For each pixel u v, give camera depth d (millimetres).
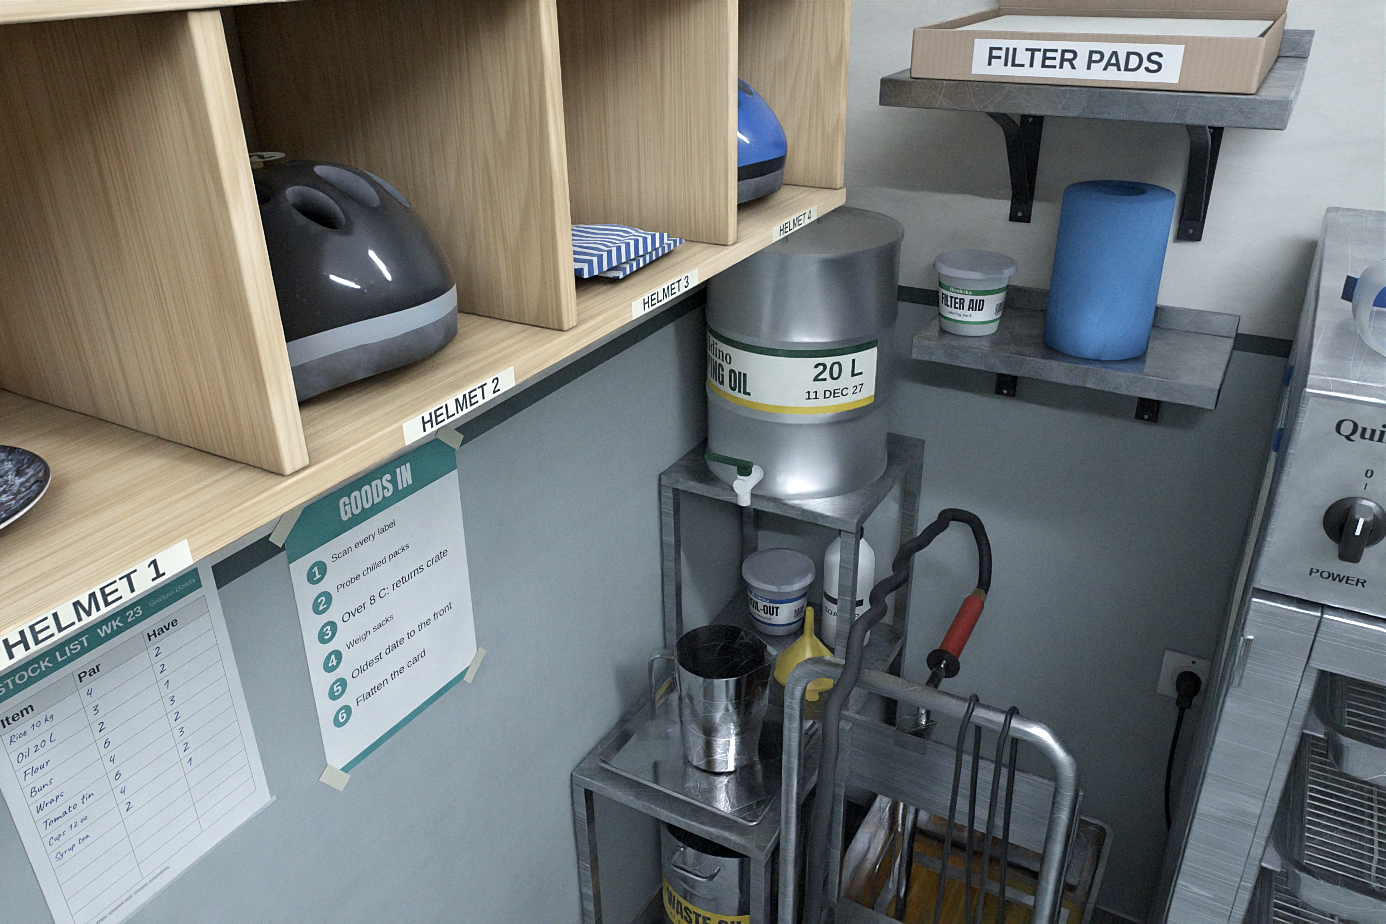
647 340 1512
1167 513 1558
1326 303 946
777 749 1599
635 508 1584
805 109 1185
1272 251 1354
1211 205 1368
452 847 1350
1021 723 1094
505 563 1322
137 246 572
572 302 795
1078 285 1319
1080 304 1325
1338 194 1294
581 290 886
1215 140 1330
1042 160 1448
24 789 820
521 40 711
